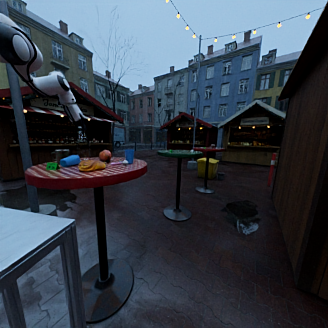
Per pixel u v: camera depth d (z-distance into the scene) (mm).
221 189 3361
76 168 774
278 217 2115
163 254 1424
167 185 3556
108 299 993
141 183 3666
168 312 948
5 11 1257
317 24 1056
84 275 1169
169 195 2924
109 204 2467
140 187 3365
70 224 472
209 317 926
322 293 1043
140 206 2422
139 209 2317
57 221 478
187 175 4602
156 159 8041
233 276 1211
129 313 938
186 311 956
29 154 1510
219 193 3105
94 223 1912
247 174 4933
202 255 1424
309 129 1375
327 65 1186
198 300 1023
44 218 494
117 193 2967
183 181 3927
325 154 969
